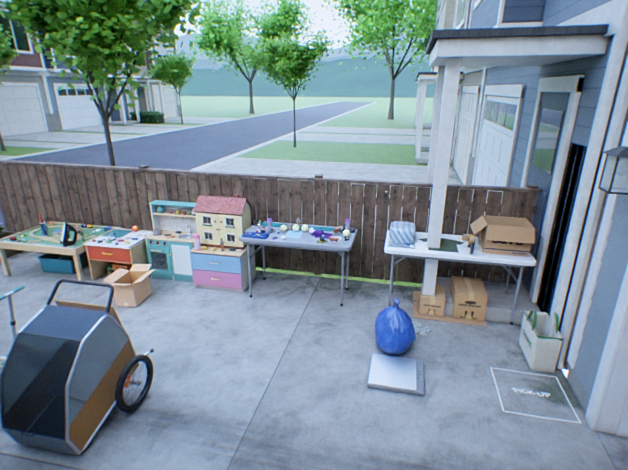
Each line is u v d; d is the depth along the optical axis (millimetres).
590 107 3343
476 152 8332
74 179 5468
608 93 2899
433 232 4038
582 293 3212
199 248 4682
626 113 2796
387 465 2587
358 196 4702
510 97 6000
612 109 2981
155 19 5907
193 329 4009
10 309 3357
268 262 5244
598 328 2902
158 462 2601
